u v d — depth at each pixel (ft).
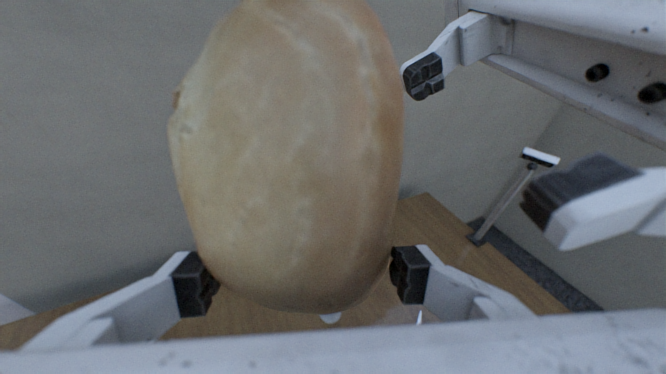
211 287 0.287
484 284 0.240
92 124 1.628
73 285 2.309
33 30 1.274
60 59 1.381
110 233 2.160
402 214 3.380
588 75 0.274
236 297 2.242
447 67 0.415
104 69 1.491
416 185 4.192
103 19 1.364
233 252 0.169
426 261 0.282
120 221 2.134
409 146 3.412
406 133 3.206
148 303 0.223
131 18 1.411
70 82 1.457
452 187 4.934
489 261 2.846
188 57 1.645
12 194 1.661
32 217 1.802
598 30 0.230
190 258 0.273
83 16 1.323
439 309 0.270
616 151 4.415
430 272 0.273
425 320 2.226
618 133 4.344
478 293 0.230
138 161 1.902
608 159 0.175
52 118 1.518
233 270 0.186
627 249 4.565
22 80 1.364
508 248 6.293
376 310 2.260
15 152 1.536
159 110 1.757
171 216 2.340
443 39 0.385
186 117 0.169
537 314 2.369
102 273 2.375
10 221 1.753
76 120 1.578
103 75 1.505
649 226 0.174
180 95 0.188
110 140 1.731
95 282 2.401
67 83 1.454
